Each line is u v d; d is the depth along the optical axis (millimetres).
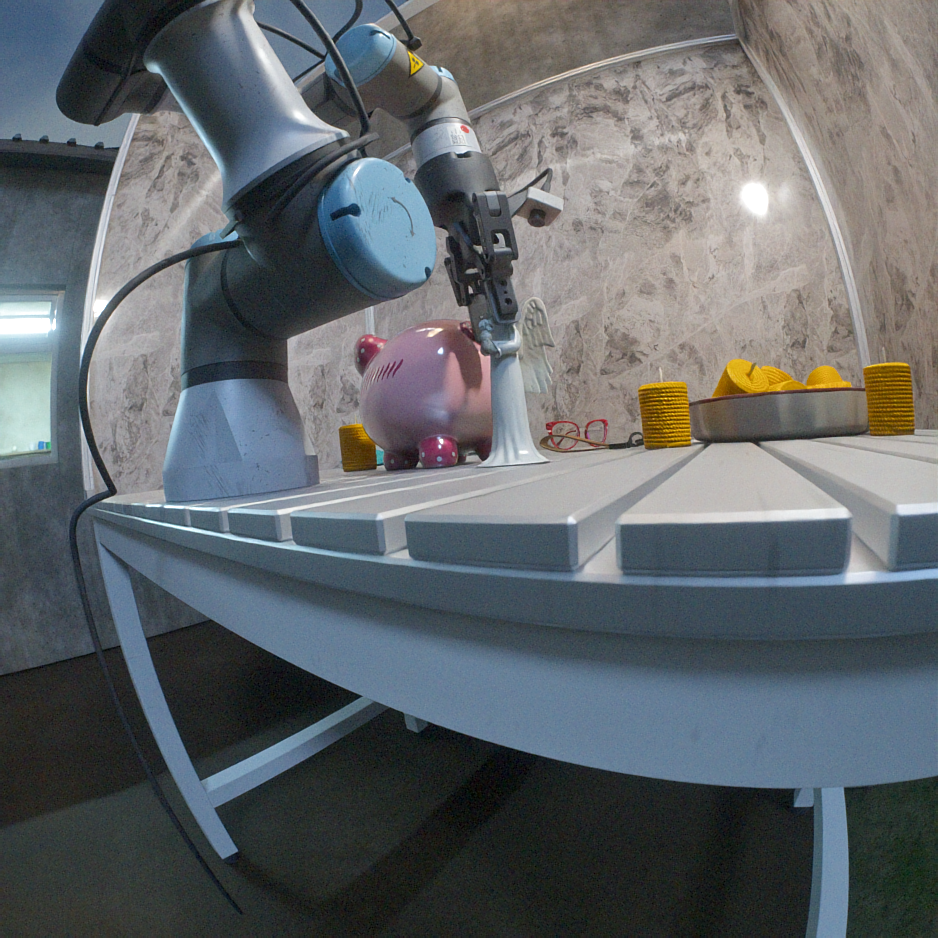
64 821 510
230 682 1533
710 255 700
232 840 684
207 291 247
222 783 663
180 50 112
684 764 83
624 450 456
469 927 504
